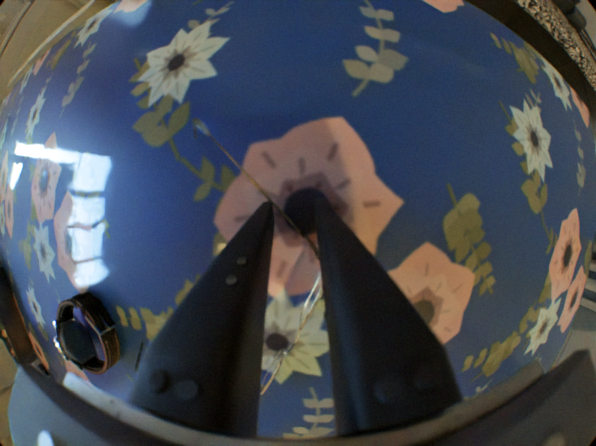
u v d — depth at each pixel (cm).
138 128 10.7
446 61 9.2
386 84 9.8
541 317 10.4
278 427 12.4
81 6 22.9
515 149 9.5
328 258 5.8
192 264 11.3
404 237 10.5
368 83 9.8
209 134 8.3
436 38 9.1
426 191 10.2
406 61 9.5
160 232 11.2
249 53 10.0
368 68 9.7
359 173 10.4
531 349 10.7
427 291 10.7
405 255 10.6
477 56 8.9
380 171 10.3
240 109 10.4
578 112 7.6
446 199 10.2
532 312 10.4
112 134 10.9
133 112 10.6
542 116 8.7
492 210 10.0
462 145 9.8
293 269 11.0
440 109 9.7
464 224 10.3
